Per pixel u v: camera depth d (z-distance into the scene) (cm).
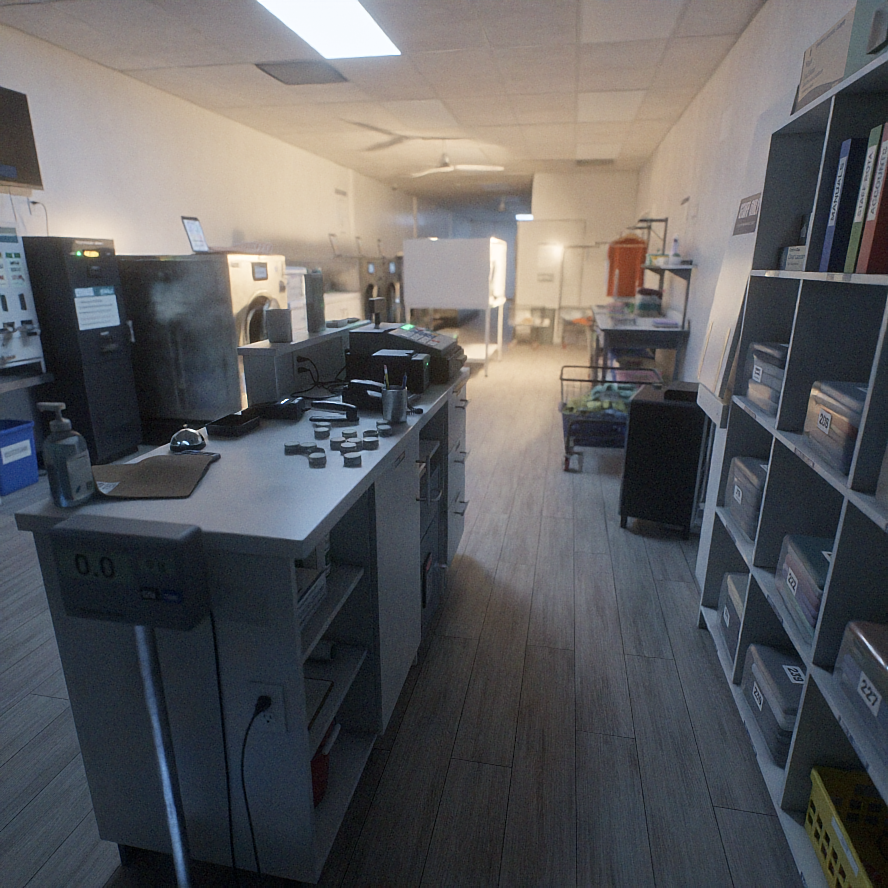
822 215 149.6
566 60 437.2
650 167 821.2
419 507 196.4
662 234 672.2
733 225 231.1
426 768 171.4
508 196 1344.5
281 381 213.2
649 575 277.7
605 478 402.1
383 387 180.6
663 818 156.3
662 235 671.7
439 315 1303.7
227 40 401.0
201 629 114.6
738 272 213.6
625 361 568.1
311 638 123.4
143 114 499.4
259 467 140.2
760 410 188.3
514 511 348.2
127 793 132.4
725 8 346.4
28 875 141.0
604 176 977.4
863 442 119.5
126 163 484.0
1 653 220.4
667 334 492.4
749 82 360.5
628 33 383.9
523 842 149.7
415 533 193.0
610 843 149.5
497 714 192.0
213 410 450.0
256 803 125.5
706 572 231.2
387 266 772.8
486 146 764.7
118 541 98.7
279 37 395.1
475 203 1510.7
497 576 276.2
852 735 114.9
